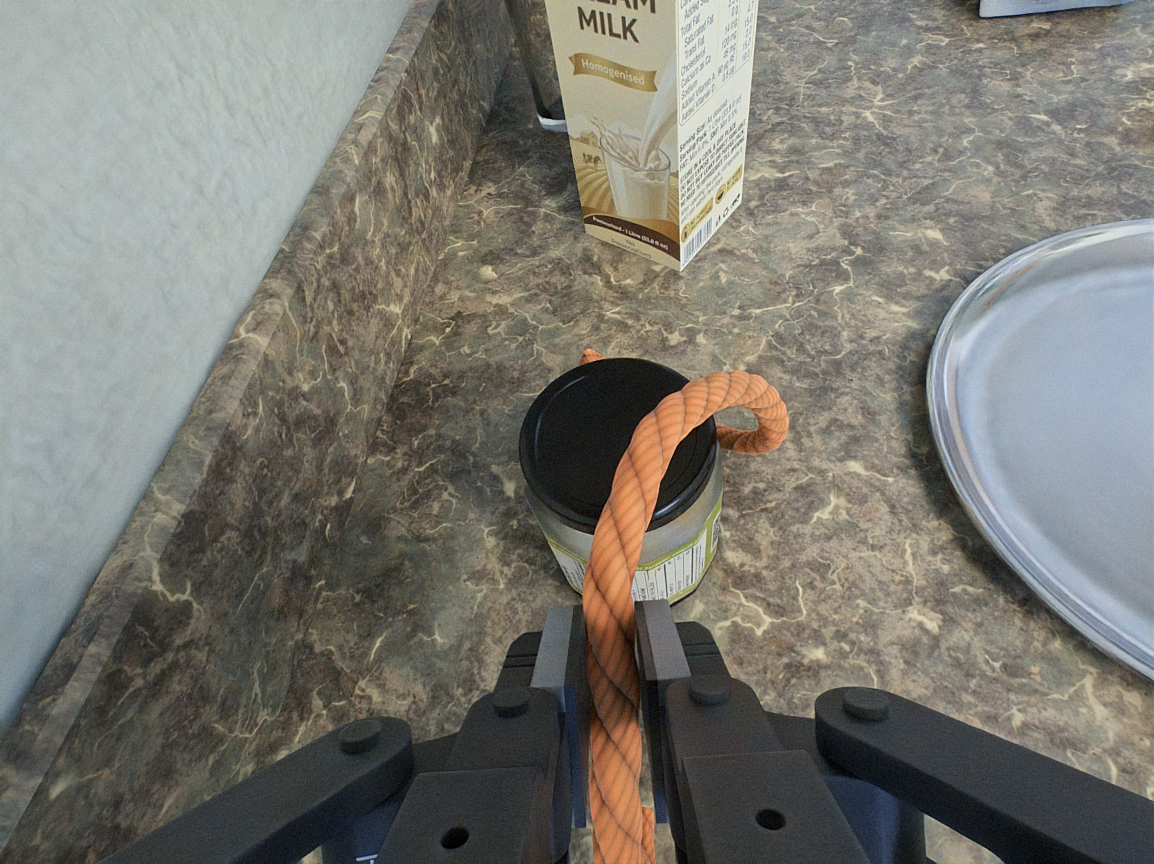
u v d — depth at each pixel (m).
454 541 0.292
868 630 0.245
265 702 0.249
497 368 0.345
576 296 0.366
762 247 0.366
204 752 0.219
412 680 0.261
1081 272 0.320
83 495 0.192
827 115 0.425
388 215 0.332
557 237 0.397
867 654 0.241
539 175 0.434
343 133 0.311
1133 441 0.270
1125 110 0.384
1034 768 0.061
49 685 0.176
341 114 0.319
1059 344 0.301
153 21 0.212
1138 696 0.222
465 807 0.055
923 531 0.263
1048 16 0.447
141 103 0.208
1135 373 0.287
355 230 0.302
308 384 0.270
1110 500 0.258
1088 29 0.432
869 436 0.291
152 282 0.213
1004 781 0.060
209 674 0.220
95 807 0.181
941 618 0.244
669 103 0.280
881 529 0.266
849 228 0.365
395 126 0.337
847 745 0.070
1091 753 0.215
